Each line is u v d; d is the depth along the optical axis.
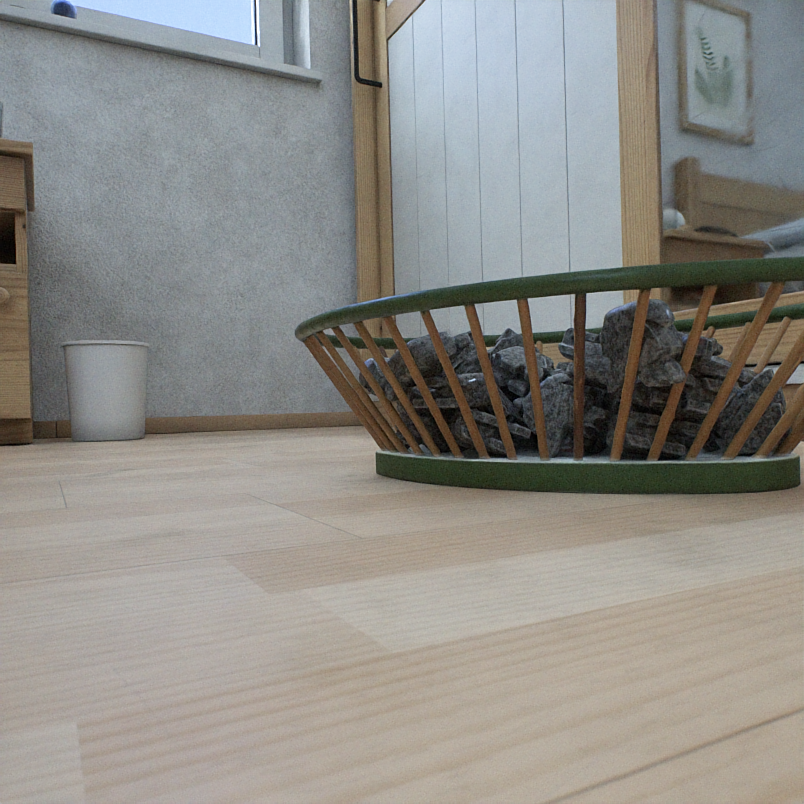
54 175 1.660
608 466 0.415
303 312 1.949
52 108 1.660
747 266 0.341
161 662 0.156
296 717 0.127
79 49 1.688
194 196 1.812
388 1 1.888
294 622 0.183
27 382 1.276
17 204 1.271
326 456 0.794
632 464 0.411
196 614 0.192
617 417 0.405
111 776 0.108
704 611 0.183
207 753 0.114
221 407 1.839
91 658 0.160
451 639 0.166
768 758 0.108
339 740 0.118
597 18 1.195
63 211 1.668
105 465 0.747
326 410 1.978
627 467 0.412
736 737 0.115
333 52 1.999
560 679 0.141
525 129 1.377
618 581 0.215
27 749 0.117
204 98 1.827
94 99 1.703
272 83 1.913
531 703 0.130
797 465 0.425
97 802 0.101
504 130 1.438
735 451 0.403
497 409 0.430
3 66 1.613
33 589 0.225
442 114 1.654
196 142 1.816
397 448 0.528
